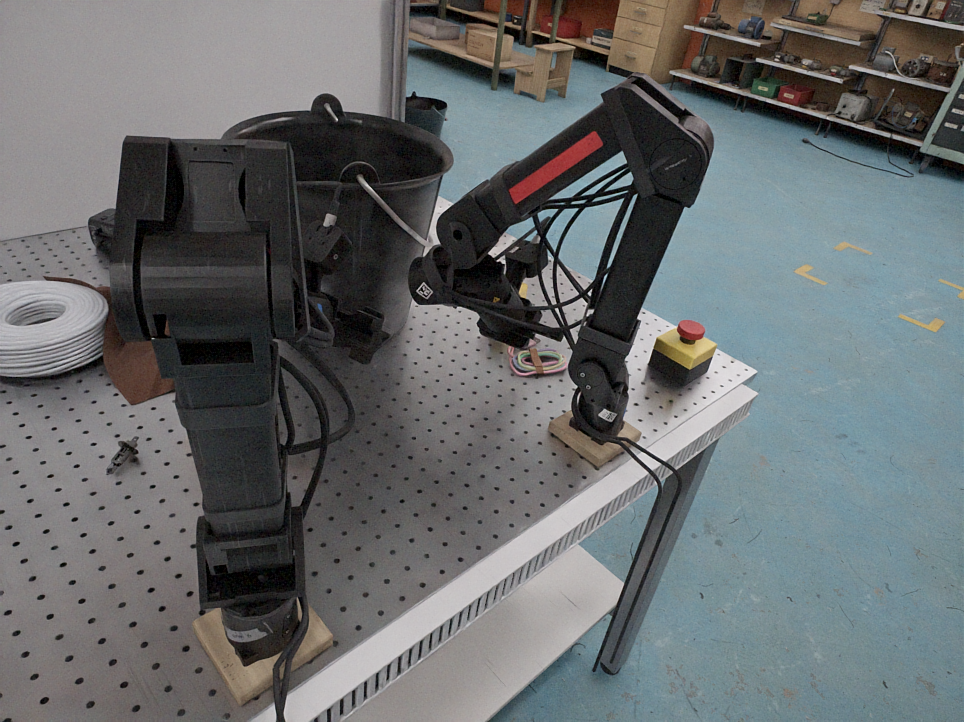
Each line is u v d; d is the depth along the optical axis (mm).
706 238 3741
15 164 1079
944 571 1929
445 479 796
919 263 3814
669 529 1250
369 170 801
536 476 819
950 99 5064
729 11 6608
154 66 1146
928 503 2158
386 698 1198
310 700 570
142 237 372
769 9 6352
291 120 1006
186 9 1137
